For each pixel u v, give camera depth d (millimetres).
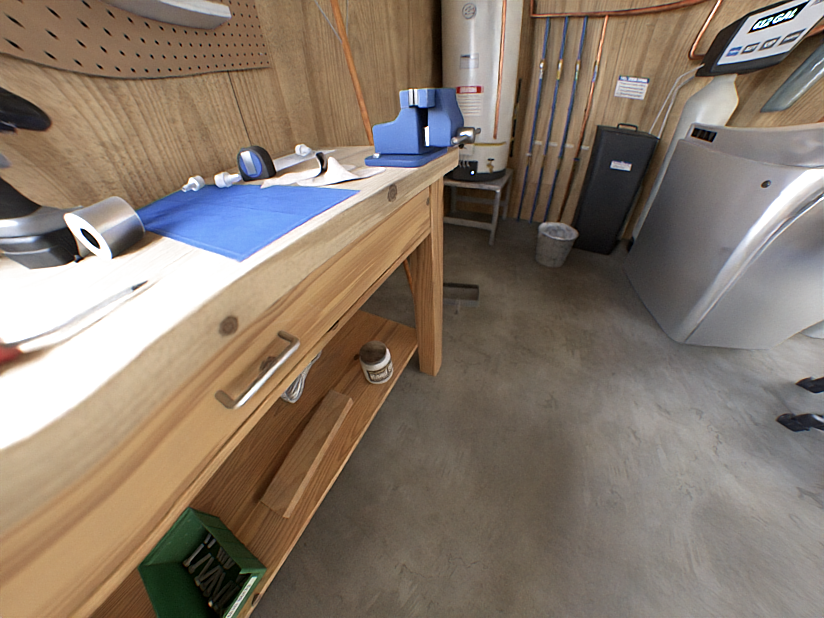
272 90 709
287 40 679
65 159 366
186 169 575
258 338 276
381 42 1047
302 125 855
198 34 462
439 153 503
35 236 264
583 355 1162
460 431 947
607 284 1548
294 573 623
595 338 1232
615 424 904
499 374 1124
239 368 261
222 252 246
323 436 731
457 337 1302
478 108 1461
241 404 233
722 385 947
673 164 1113
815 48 991
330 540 696
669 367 1059
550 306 1429
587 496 737
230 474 675
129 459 166
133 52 388
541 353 1191
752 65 913
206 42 483
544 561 621
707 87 1050
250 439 760
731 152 783
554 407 986
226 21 499
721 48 927
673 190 1112
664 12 1077
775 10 838
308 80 808
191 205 412
